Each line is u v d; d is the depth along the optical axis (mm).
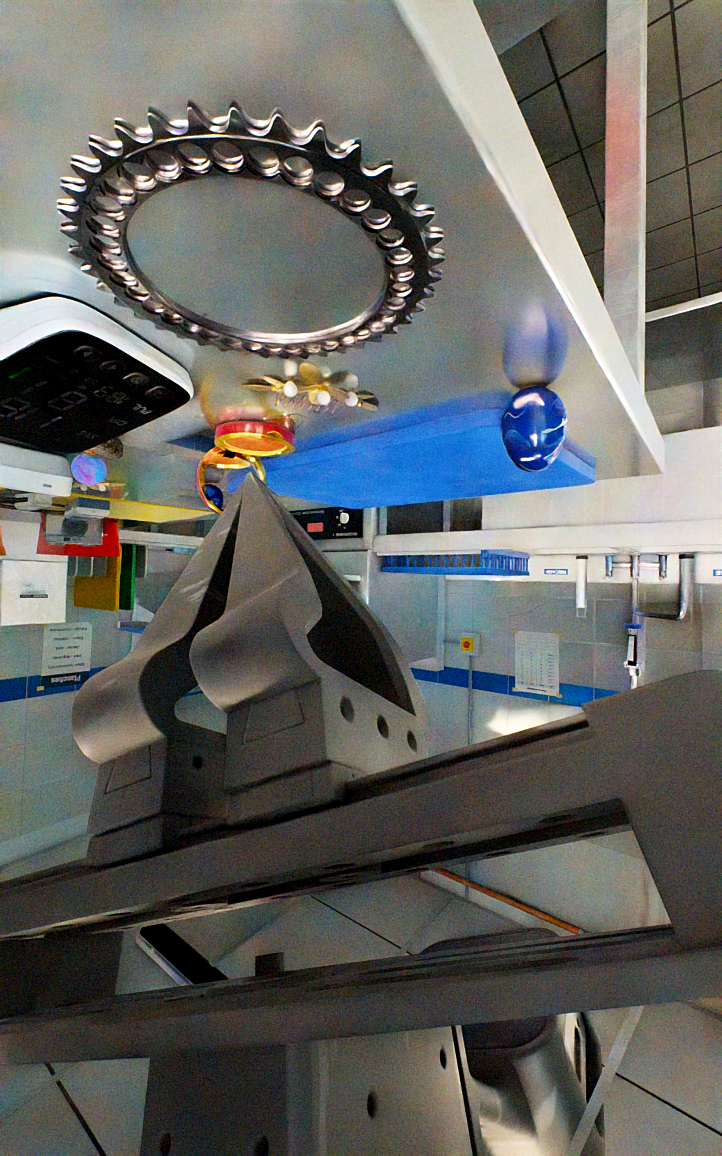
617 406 371
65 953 103
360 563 2105
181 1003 64
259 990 65
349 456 482
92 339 251
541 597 2333
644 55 581
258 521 111
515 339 273
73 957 104
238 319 259
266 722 75
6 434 315
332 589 117
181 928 2262
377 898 2507
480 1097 86
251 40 124
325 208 180
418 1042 77
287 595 77
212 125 147
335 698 75
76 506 860
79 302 246
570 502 1622
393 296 232
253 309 249
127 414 329
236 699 77
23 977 96
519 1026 108
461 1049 86
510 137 170
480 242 196
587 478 556
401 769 64
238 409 398
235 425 424
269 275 221
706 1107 1535
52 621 1626
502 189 170
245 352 291
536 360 298
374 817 60
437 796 57
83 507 863
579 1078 111
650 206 1307
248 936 2217
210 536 122
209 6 117
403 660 113
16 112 145
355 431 449
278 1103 56
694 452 1414
